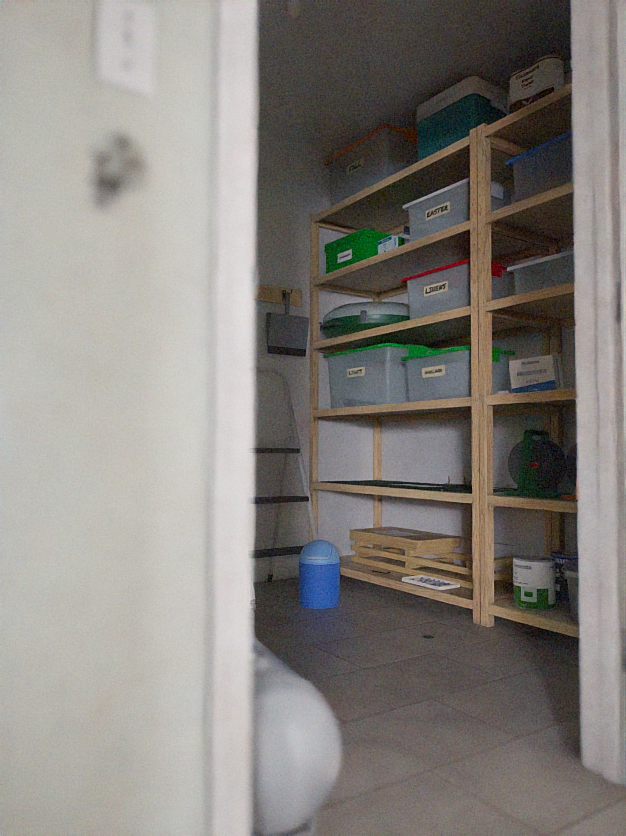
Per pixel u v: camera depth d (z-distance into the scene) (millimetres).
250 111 900
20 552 732
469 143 2788
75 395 771
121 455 798
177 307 845
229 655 855
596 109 1479
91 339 783
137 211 820
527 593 2548
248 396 883
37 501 744
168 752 818
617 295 1436
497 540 3237
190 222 859
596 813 1286
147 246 825
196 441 853
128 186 814
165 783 815
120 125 811
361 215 3700
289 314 3694
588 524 1480
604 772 1421
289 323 3593
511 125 2626
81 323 777
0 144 735
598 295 1462
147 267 824
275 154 3678
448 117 3037
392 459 3897
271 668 1203
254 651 1306
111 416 793
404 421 3819
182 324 848
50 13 770
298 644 2392
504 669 2128
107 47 800
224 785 845
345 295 3916
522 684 1992
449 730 1664
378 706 1818
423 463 3680
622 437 1419
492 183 2952
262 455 3568
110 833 776
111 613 785
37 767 734
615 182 1448
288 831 1094
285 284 3686
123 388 802
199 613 847
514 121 2595
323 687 1961
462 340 3432
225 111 873
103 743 775
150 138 832
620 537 1417
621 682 1406
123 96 815
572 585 2375
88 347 781
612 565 1418
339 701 1853
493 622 2654
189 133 862
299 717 1087
